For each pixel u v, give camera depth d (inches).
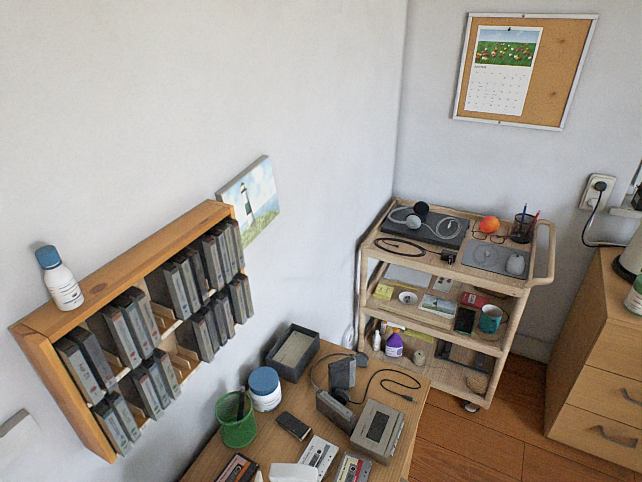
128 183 23.21
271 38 32.02
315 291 53.20
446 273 57.43
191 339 28.65
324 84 41.85
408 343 78.59
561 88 55.72
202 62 26.10
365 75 51.19
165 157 25.20
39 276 19.85
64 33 18.27
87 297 20.70
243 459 34.58
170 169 25.80
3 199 17.63
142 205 24.48
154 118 23.77
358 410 38.64
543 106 57.80
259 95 32.36
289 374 40.76
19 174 17.97
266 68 32.35
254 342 41.37
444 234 64.31
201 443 36.81
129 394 25.26
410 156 71.36
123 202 23.21
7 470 20.72
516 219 62.43
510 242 63.87
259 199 34.48
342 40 43.17
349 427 35.76
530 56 55.41
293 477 24.84
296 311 49.14
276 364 40.92
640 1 48.09
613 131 55.87
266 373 38.50
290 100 36.69
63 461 23.70
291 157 39.27
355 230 62.17
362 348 74.74
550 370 74.25
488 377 71.67
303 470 25.23
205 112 27.40
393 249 62.92
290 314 47.76
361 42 47.70
